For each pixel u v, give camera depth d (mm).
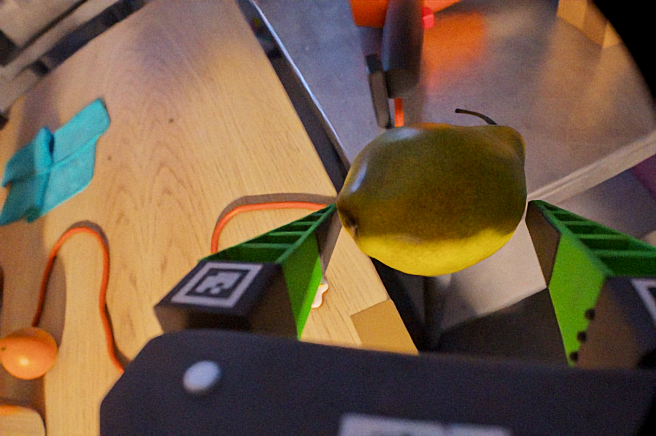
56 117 555
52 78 663
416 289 854
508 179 109
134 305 303
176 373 60
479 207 106
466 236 109
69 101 563
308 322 240
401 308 1089
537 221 111
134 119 444
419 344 1036
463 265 122
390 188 116
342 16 384
